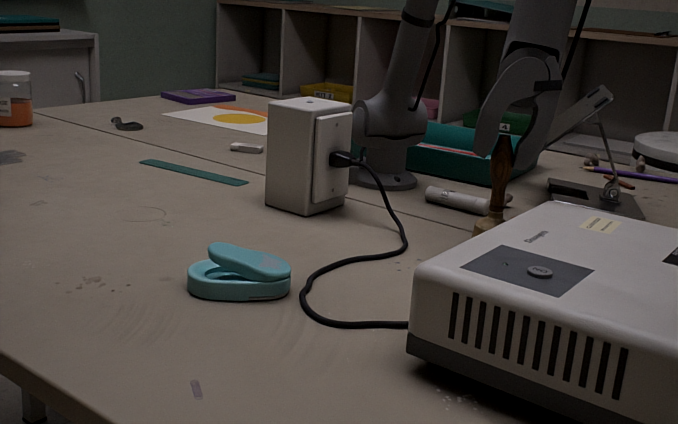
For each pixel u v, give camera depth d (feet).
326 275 2.754
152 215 3.303
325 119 3.287
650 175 4.423
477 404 1.967
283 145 3.387
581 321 1.770
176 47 12.075
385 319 2.427
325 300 2.542
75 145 4.473
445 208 3.654
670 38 8.377
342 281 2.709
